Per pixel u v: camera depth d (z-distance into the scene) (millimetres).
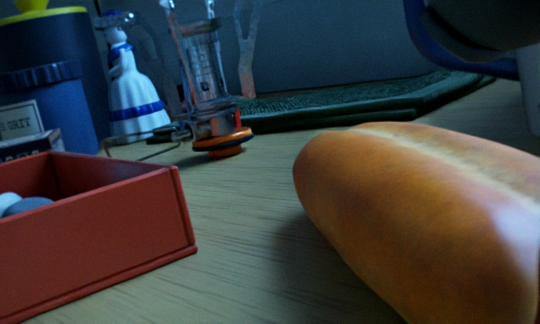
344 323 138
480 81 429
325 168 163
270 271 178
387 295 115
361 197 130
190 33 363
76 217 186
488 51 74
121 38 550
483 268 91
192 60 374
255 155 364
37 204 254
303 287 162
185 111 690
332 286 158
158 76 378
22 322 180
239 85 795
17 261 178
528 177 108
